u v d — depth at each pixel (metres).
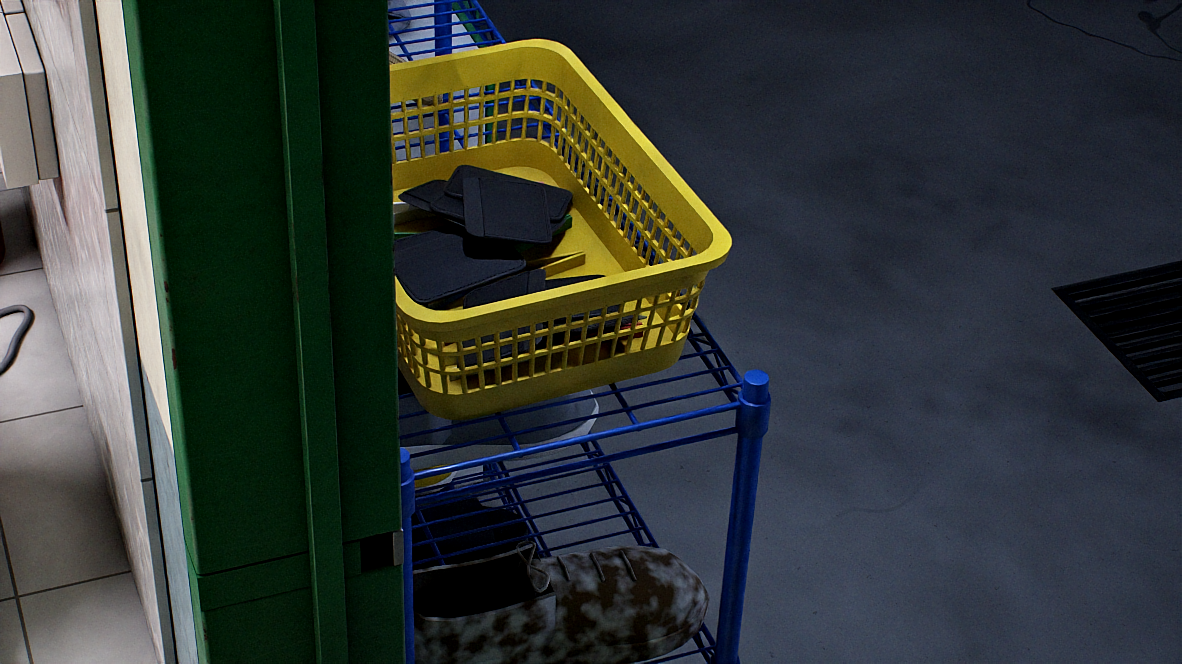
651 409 2.898
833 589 2.618
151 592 1.329
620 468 2.792
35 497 1.523
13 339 1.667
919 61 3.739
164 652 1.336
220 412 1.063
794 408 2.912
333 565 1.141
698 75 3.667
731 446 2.839
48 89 1.330
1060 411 2.929
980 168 3.450
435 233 1.613
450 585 1.643
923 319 3.096
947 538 2.704
